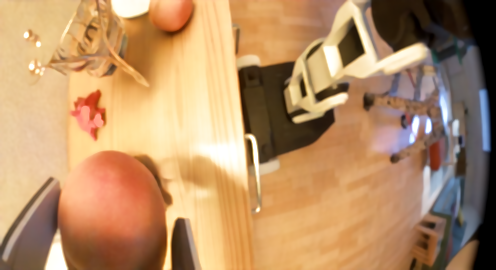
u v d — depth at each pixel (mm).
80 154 280
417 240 1064
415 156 1106
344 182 1121
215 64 280
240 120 277
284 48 1157
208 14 283
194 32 283
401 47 170
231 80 279
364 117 1132
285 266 1111
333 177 1124
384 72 233
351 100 1138
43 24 75
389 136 1122
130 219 65
